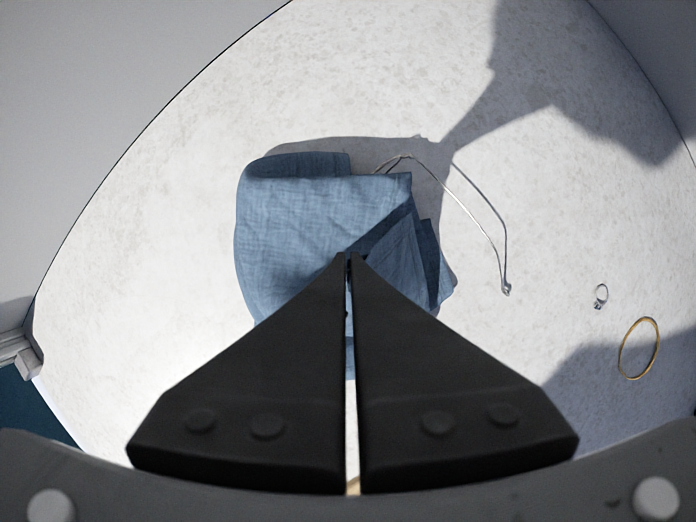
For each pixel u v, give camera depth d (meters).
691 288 0.250
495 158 0.244
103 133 0.204
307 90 0.241
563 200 0.246
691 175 0.236
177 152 0.247
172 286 0.259
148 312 0.262
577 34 0.226
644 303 0.253
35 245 0.218
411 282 0.214
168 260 0.257
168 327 0.263
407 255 0.206
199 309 0.260
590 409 0.266
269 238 0.204
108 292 0.261
